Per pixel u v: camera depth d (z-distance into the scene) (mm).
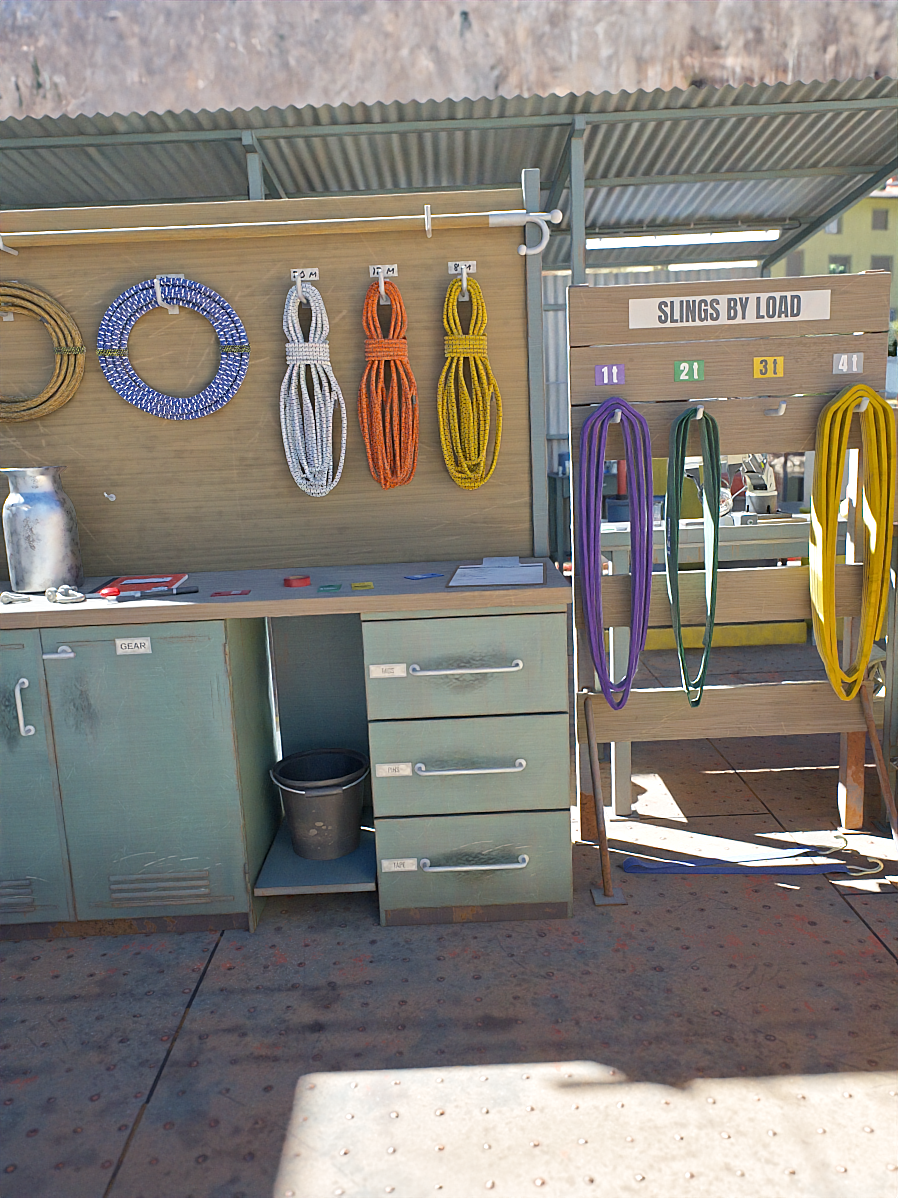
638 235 5895
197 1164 1501
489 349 2368
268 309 2346
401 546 2460
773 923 2130
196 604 1999
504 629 2038
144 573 2468
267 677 2469
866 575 2359
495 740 2085
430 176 4912
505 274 2335
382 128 4185
